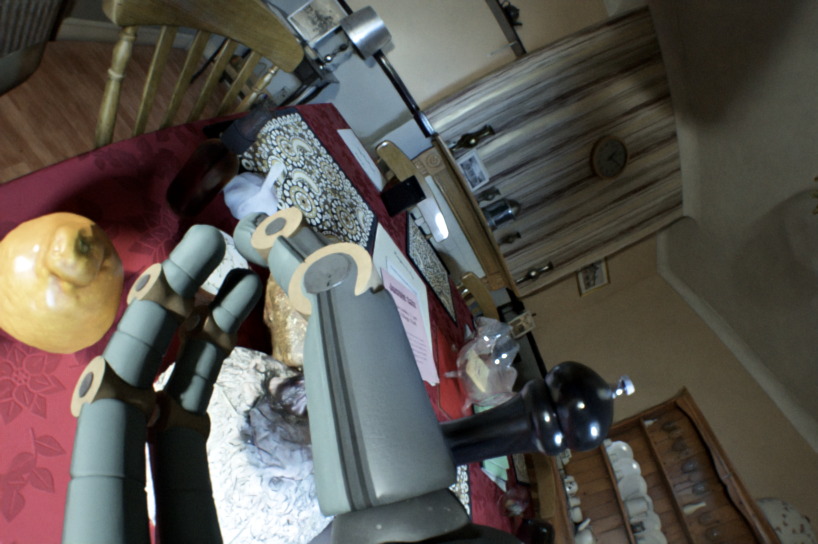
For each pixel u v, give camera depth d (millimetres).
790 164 587
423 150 1511
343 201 533
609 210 1576
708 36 669
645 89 1093
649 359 1775
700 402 1289
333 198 499
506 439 150
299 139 478
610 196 1520
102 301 96
